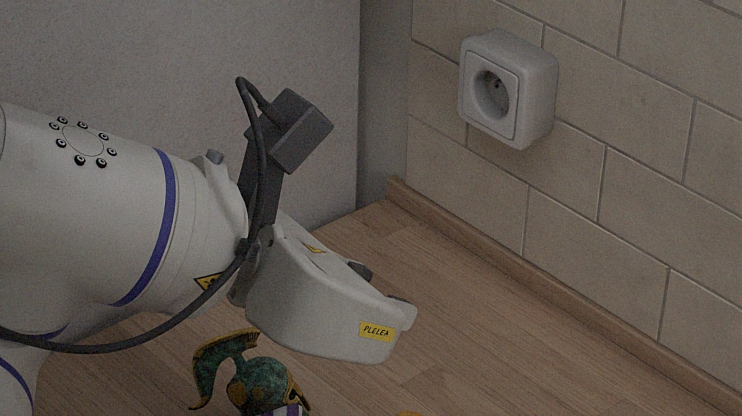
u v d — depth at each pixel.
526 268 1.362
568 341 1.312
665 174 1.204
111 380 1.259
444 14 1.331
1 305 0.923
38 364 0.974
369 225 1.445
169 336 1.307
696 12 1.122
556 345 1.307
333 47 1.374
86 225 0.907
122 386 1.253
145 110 1.261
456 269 1.392
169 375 1.266
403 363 1.284
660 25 1.152
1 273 0.911
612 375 1.277
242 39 1.298
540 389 1.261
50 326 0.950
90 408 1.231
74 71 1.196
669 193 1.206
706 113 1.149
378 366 1.280
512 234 1.368
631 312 1.288
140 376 1.264
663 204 1.215
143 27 1.223
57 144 0.905
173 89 1.271
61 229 0.901
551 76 1.247
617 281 1.287
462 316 1.337
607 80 1.213
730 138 1.140
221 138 1.332
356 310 0.955
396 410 1.236
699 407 1.247
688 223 1.202
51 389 1.249
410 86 1.402
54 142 0.905
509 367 1.282
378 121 1.472
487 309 1.345
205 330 1.314
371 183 1.517
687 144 1.175
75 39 1.184
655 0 1.147
